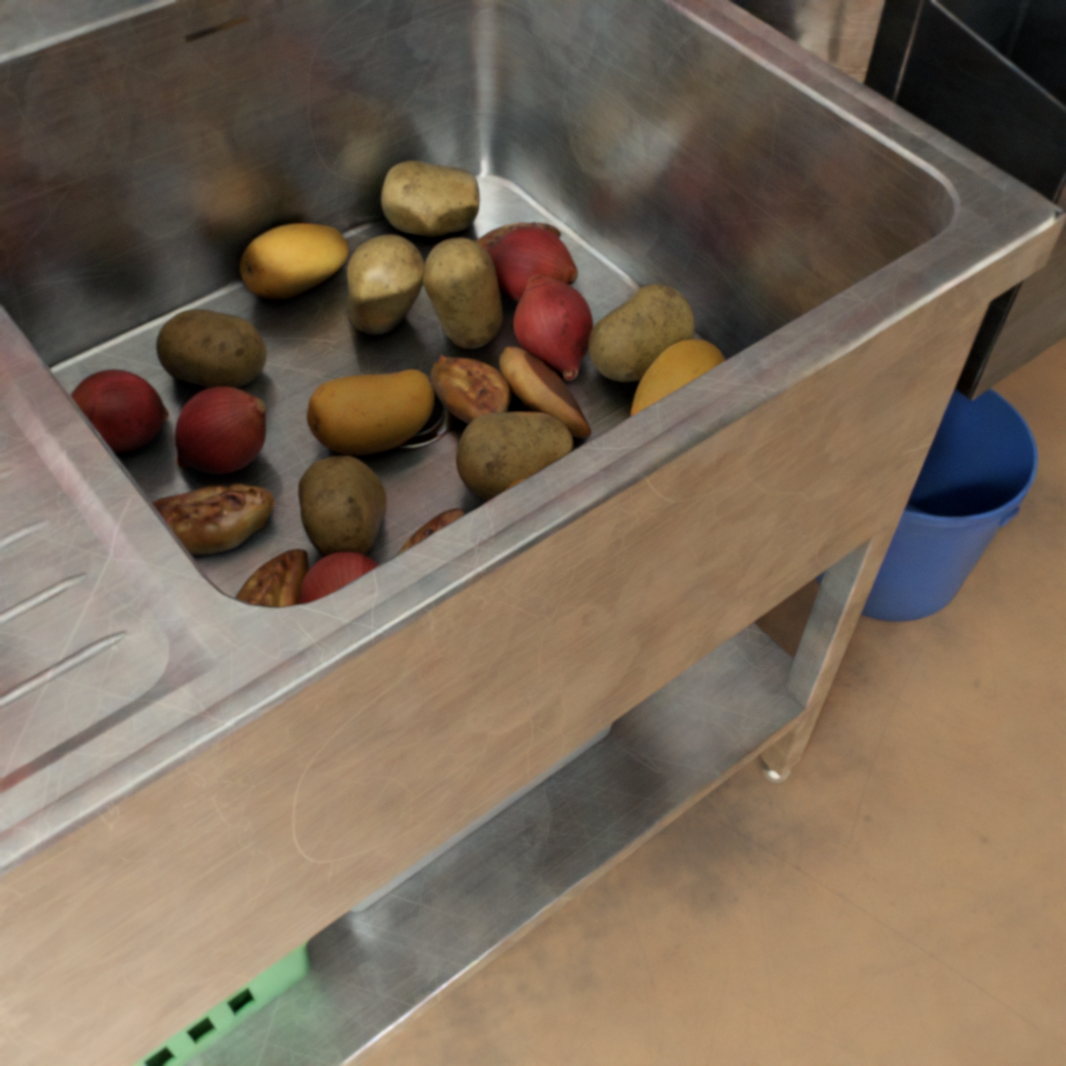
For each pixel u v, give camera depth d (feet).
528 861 4.036
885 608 5.335
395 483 3.390
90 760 1.852
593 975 4.462
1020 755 5.037
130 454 3.435
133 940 2.170
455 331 3.609
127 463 3.415
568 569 2.267
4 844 1.763
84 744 1.868
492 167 4.193
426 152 4.034
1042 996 4.447
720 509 2.588
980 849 4.785
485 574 2.081
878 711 5.149
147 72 3.245
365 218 4.044
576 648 2.581
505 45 3.844
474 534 2.126
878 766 4.994
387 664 2.064
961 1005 4.422
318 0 3.434
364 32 3.595
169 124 3.380
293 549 3.170
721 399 2.330
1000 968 4.506
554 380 3.500
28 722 1.912
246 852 2.227
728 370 2.380
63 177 3.279
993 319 4.017
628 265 3.892
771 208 3.255
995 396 5.151
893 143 2.843
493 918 3.918
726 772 4.261
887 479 3.152
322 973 3.803
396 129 3.895
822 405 2.523
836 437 2.741
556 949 4.517
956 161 2.802
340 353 3.694
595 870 4.023
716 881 4.686
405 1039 4.315
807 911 4.622
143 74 3.241
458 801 2.717
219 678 1.942
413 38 3.719
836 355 2.415
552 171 3.985
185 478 3.386
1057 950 4.550
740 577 2.932
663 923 4.583
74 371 3.627
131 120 3.301
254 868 2.290
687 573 2.703
